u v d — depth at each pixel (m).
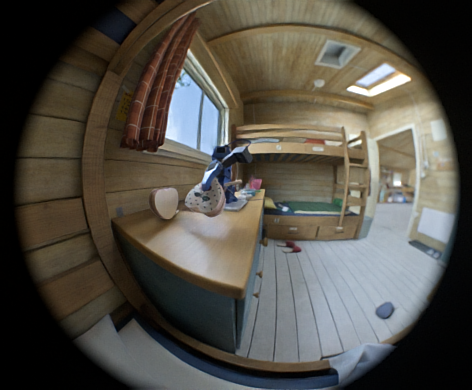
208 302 0.119
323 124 1.666
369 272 0.420
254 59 0.802
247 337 0.279
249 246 0.171
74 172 0.102
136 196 0.322
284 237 1.328
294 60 0.710
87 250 0.119
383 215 1.391
